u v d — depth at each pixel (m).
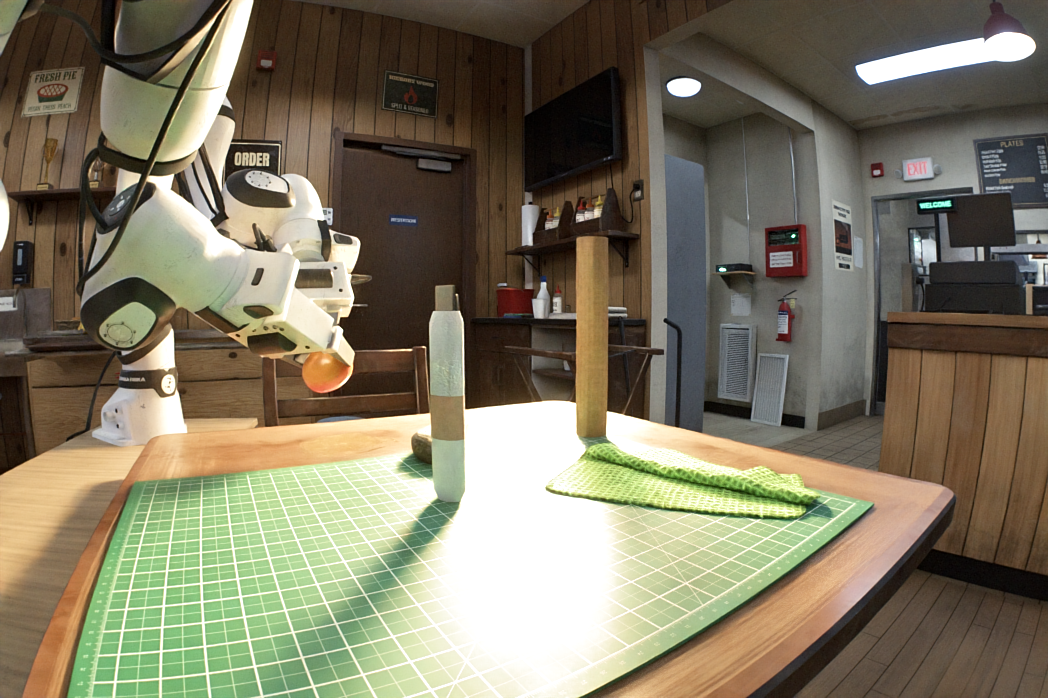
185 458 0.561
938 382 1.443
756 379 4.215
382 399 1.286
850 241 3.962
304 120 2.847
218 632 0.229
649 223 2.639
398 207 3.287
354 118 3.011
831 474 0.510
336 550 0.350
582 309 0.707
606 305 0.708
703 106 4.056
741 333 4.307
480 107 3.464
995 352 1.242
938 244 1.606
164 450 0.586
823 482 0.486
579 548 0.364
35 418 1.694
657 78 2.626
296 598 0.278
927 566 1.429
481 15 3.125
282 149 2.796
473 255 3.497
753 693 0.197
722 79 2.939
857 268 4.062
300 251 0.716
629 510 0.437
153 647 0.201
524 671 0.223
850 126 4.013
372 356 1.286
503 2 2.963
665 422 2.807
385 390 3.314
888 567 0.292
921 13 2.043
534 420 0.849
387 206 3.248
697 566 0.326
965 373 1.350
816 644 0.227
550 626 0.263
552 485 0.502
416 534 0.387
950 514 0.384
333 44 2.885
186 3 0.258
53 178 2.070
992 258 3.104
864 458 2.911
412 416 0.876
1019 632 0.904
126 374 0.807
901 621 1.183
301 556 0.335
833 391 3.879
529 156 3.428
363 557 0.342
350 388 3.191
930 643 1.033
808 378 3.823
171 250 0.403
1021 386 1.166
